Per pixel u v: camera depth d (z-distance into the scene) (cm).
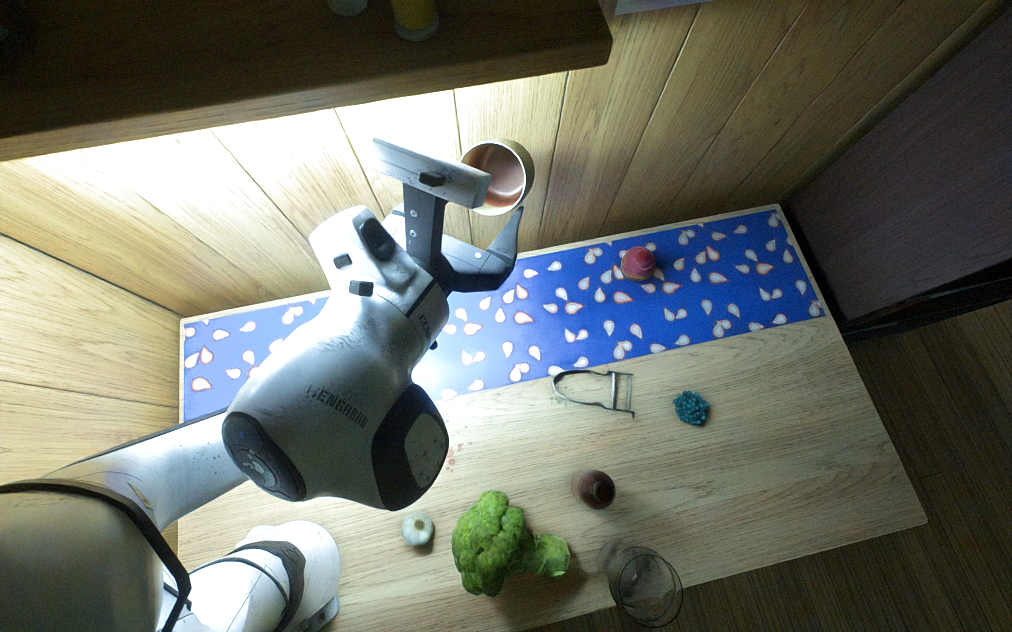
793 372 80.3
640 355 80.7
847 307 87.4
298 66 26.7
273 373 27.7
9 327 54.4
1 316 53.7
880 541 139.1
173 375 81.6
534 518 72.0
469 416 77.0
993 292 119.6
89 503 19.1
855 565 136.9
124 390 69.8
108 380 67.2
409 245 37.5
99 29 27.4
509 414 77.2
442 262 39.2
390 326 32.4
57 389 59.2
